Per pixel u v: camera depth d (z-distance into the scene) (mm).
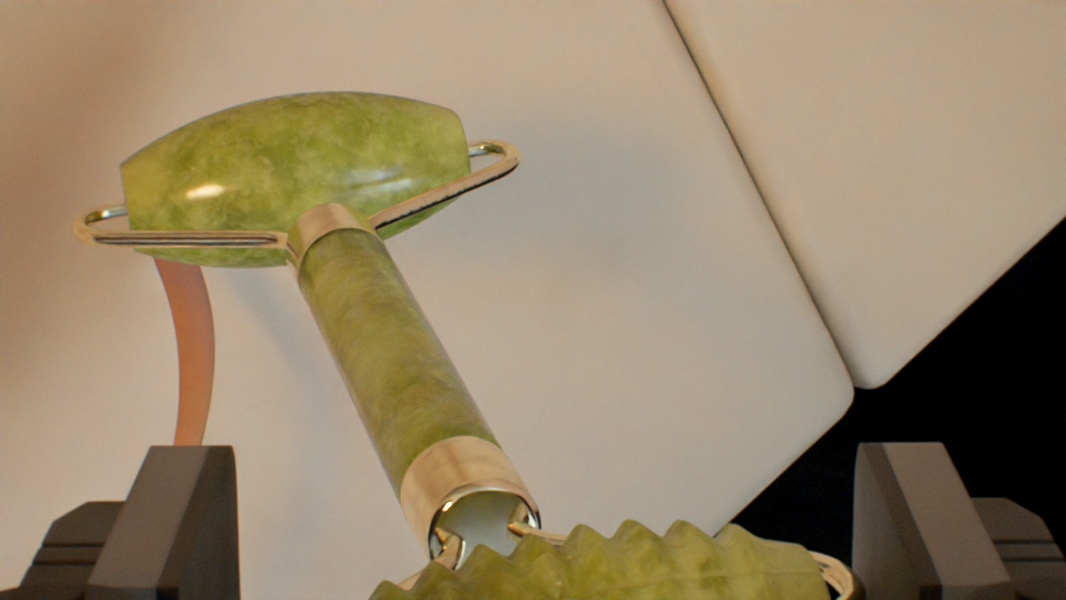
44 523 372
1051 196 471
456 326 405
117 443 377
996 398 825
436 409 243
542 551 204
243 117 317
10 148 363
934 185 455
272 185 313
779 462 444
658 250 425
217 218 314
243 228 314
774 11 432
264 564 392
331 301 275
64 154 367
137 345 376
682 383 430
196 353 354
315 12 386
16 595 178
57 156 366
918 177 453
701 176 428
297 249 293
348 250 284
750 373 438
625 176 419
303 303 390
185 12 375
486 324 408
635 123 419
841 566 216
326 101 319
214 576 208
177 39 374
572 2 410
